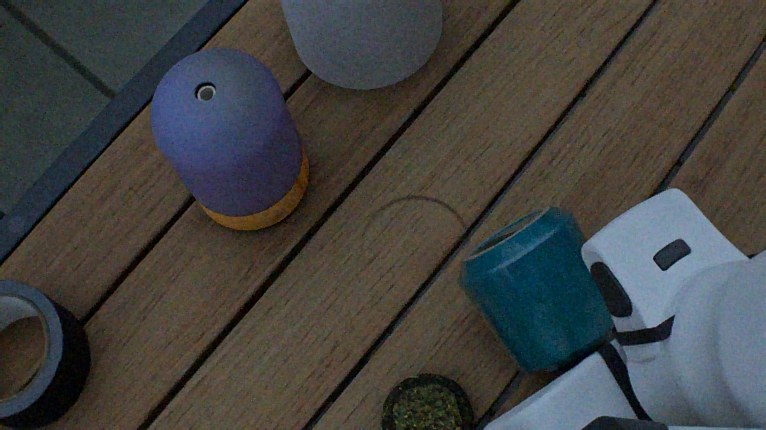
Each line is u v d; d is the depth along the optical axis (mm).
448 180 696
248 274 682
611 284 457
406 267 674
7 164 1580
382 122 718
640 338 438
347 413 638
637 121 699
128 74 1622
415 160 704
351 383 646
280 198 658
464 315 656
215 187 610
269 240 690
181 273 687
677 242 456
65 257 701
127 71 1625
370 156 708
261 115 581
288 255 688
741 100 697
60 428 651
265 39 757
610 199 678
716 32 722
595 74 723
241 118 574
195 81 582
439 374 642
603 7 740
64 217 714
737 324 372
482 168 697
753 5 729
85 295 688
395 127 715
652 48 721
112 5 1684
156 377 659
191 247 694
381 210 692
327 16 637
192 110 575
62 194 724
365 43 667
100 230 707
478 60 731
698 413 417
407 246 679
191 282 684
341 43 668
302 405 643
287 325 666
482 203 686
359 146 712
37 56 1661
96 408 654
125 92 751
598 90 712
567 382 488
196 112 574
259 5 770
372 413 636
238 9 774
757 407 370
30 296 636
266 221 676
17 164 1578
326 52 687
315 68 726
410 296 666
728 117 693
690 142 692
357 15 633
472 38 739
